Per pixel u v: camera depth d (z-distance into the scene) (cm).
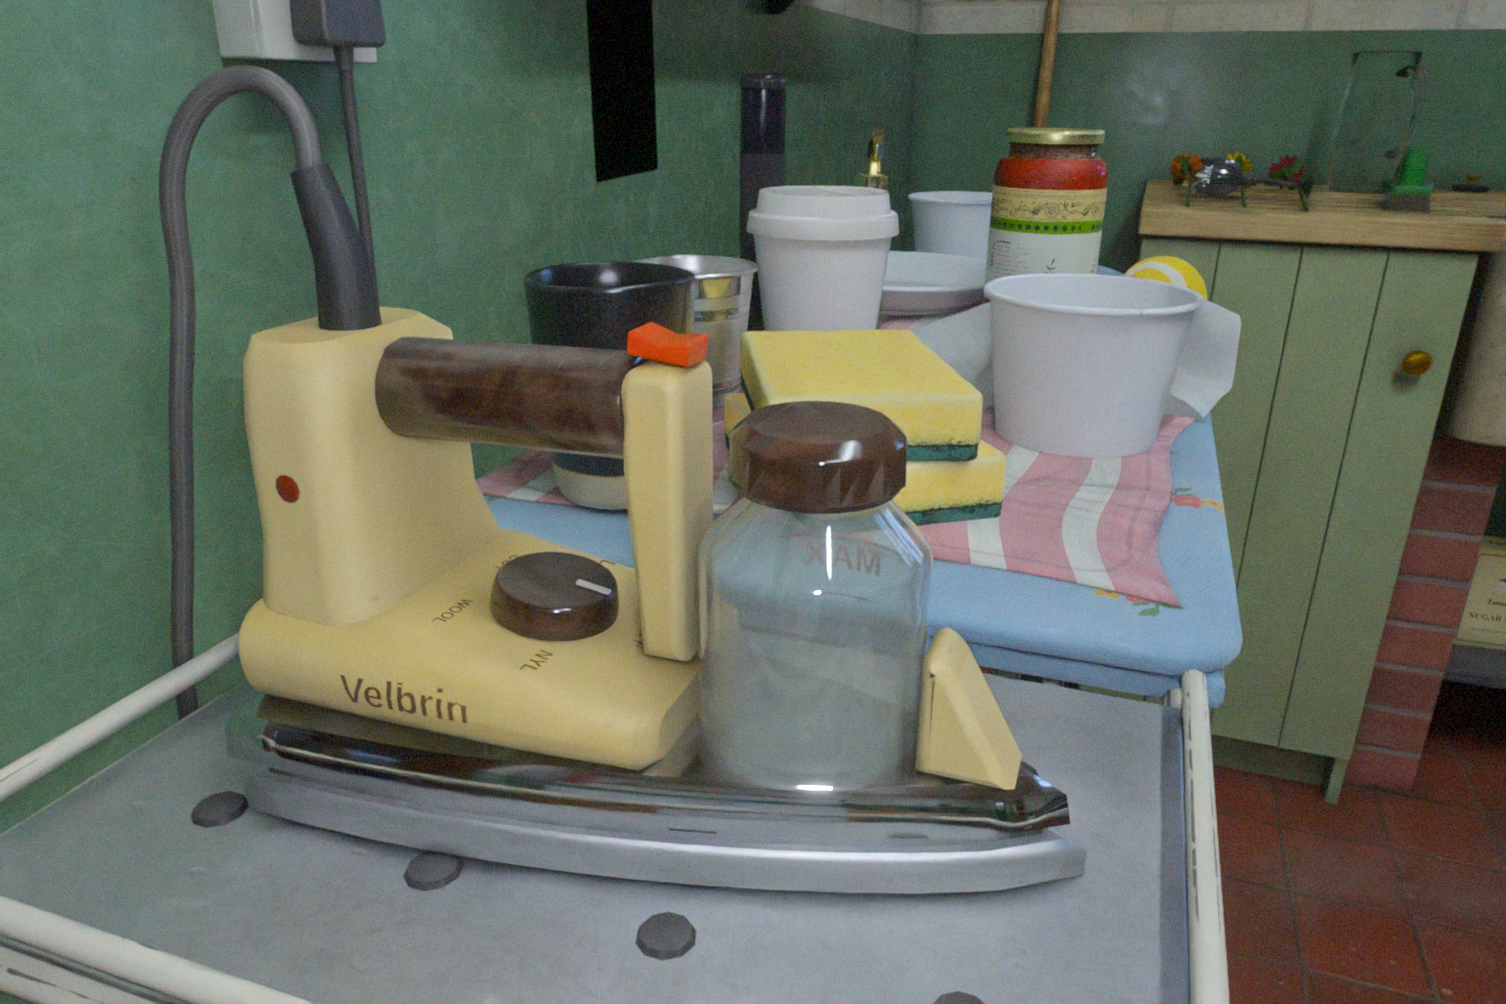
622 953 26.3
